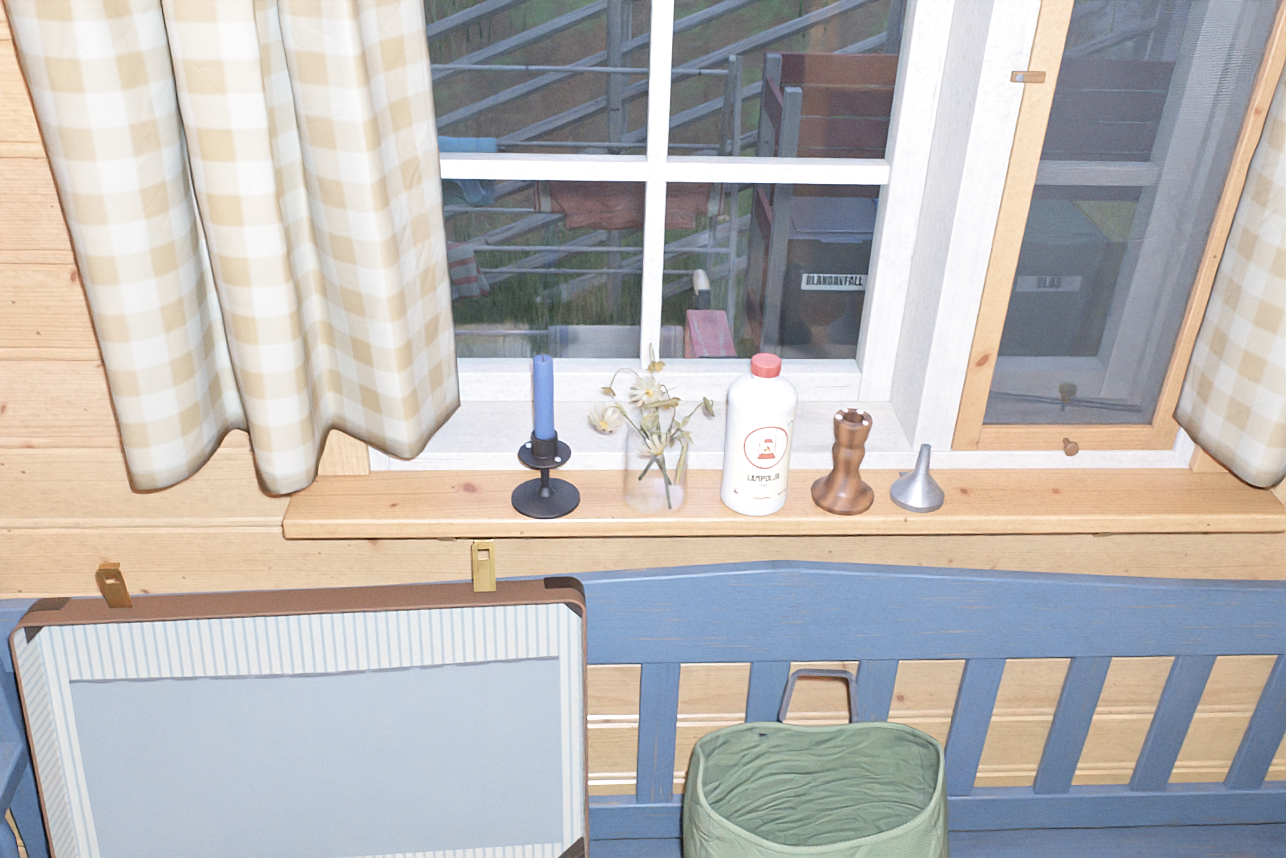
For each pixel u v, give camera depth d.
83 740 1.294
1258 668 1.555
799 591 1.390
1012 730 1.592
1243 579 1.448
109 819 1.333
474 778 1.367
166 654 1.279
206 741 1.307
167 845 1.353
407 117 1.054
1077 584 1.410
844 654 1.449
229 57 0.919
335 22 0.946
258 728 1.310
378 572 1.384
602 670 1.489
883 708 1.509
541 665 1.332
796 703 1.541
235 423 1.206
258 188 0.970
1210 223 1.216
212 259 1.012
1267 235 1.109
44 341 1.200
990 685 1.498
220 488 1.308
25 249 1.148
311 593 1.261
